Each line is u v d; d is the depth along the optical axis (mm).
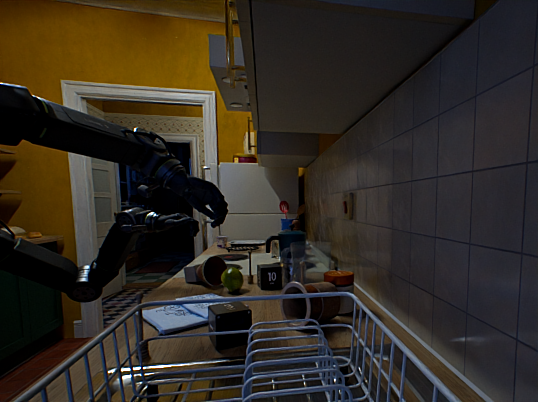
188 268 1107
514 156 392
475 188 466
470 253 480
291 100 842
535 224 364
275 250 1624
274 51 571
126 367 532
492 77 427
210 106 3036
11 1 2699
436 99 564
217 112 3070
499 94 415
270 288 1040
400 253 729
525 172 376
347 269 1202
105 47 2846
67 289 1069
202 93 3007
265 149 1759
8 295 2340
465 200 489
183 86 2992
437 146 565
